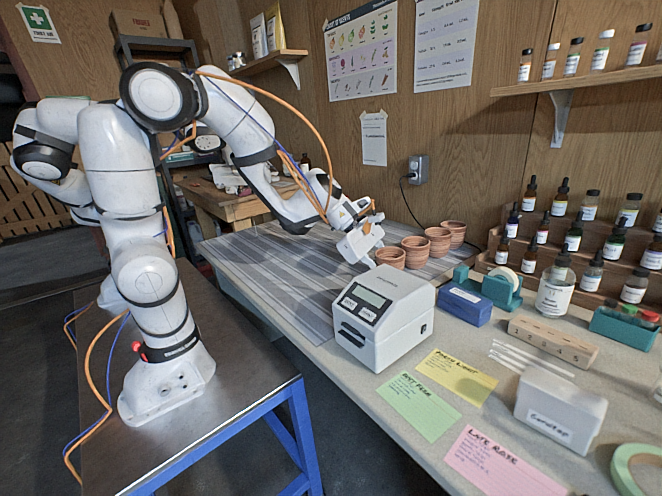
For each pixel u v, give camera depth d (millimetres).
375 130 1286
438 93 1020
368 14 1132
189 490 1135
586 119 751
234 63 1839
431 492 1064
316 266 1019
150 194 596
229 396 728
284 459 1205
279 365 808
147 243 612
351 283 637
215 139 915
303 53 1446
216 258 1148
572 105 763
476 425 474
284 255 1122
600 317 619
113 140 532
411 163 1135
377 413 509
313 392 1487
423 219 1242
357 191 1507
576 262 746
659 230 677
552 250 778
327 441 1257
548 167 843
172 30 2403
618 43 675
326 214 798
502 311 724
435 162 1113
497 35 838
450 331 675
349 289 628
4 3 2079
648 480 396
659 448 411
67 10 2249
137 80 482
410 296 569
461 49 919
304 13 1394
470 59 909
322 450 1225
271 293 885
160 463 598
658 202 703
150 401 697
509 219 898
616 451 410
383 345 559
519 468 415
